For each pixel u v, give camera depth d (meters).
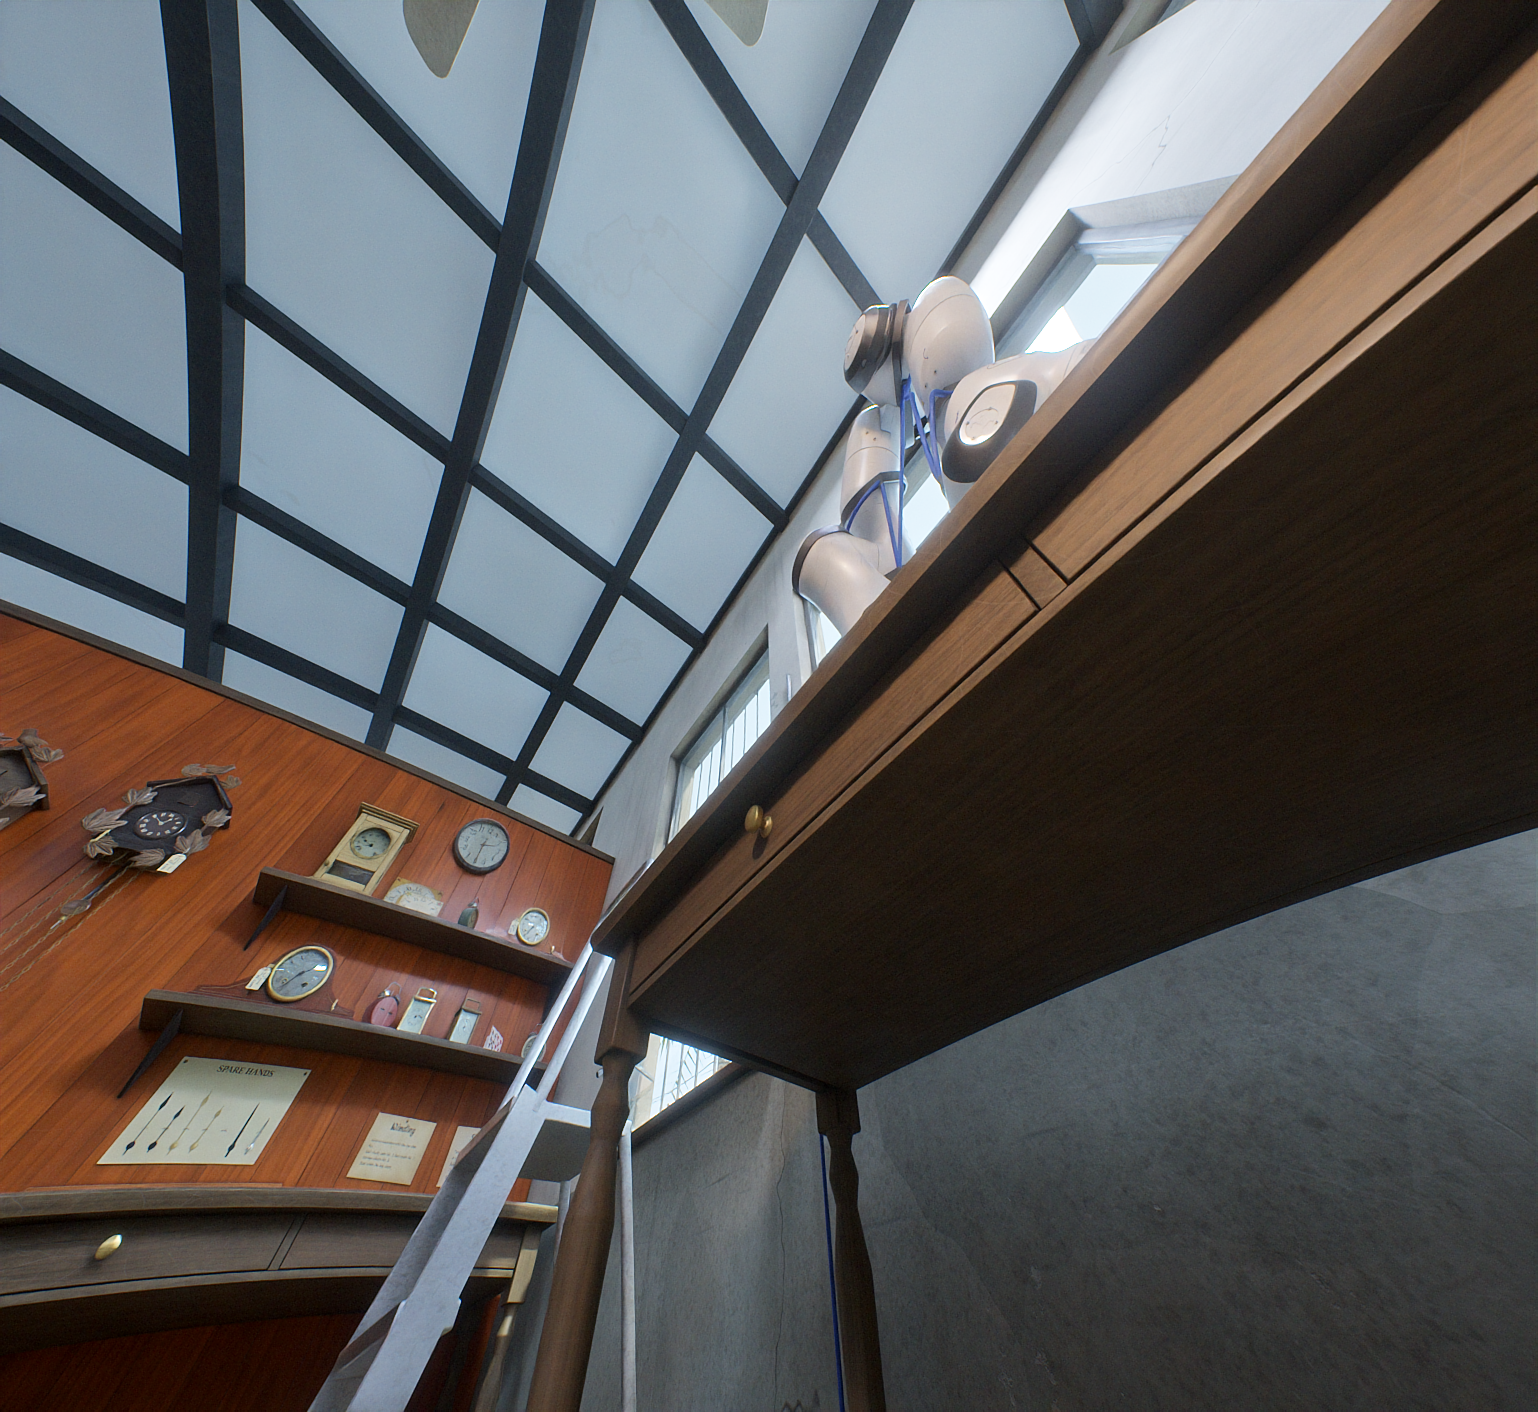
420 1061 1.970
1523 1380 0.428
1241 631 0.339
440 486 2.767
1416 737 0.390
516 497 2.858
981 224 2.245
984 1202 0.698
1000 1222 0.676
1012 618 0.356
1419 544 0.309
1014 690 0.364
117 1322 1.351
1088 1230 0.608
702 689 2.976
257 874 2.019
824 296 2.402
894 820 0.446
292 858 2.102
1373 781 0.415
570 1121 0.934
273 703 3.746
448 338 2.504
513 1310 1.507
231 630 3.367
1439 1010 0.495
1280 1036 0.551
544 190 2.137
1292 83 1.116
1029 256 1.735
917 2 1.971
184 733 2.130
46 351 2.619
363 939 2.094
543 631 3.416
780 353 2.522
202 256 2.295
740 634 2.781
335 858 2.060
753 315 2.338
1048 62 2.059
